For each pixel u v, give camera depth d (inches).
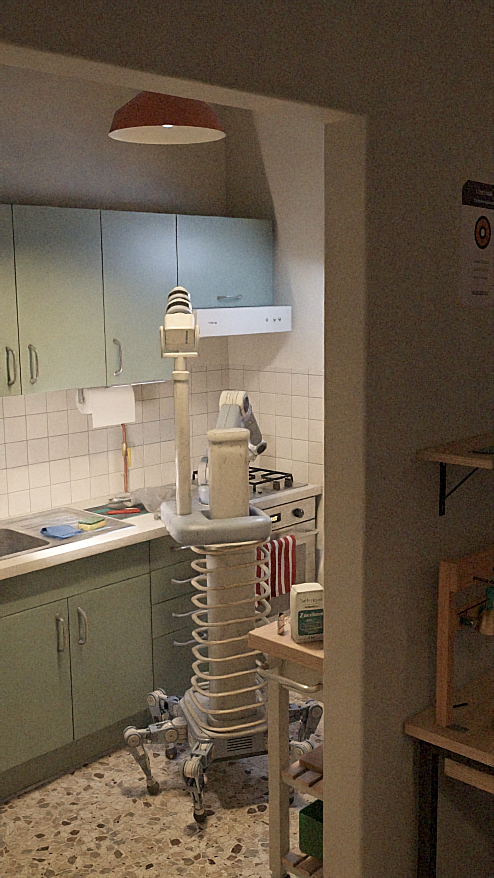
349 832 86.95
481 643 99.09
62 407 154.06
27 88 143.37
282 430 173.90
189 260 153.86
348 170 77.63
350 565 82.83
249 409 139.89
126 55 57.54
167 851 118.23
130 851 118.33
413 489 86.32
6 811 127.68
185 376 120.57
